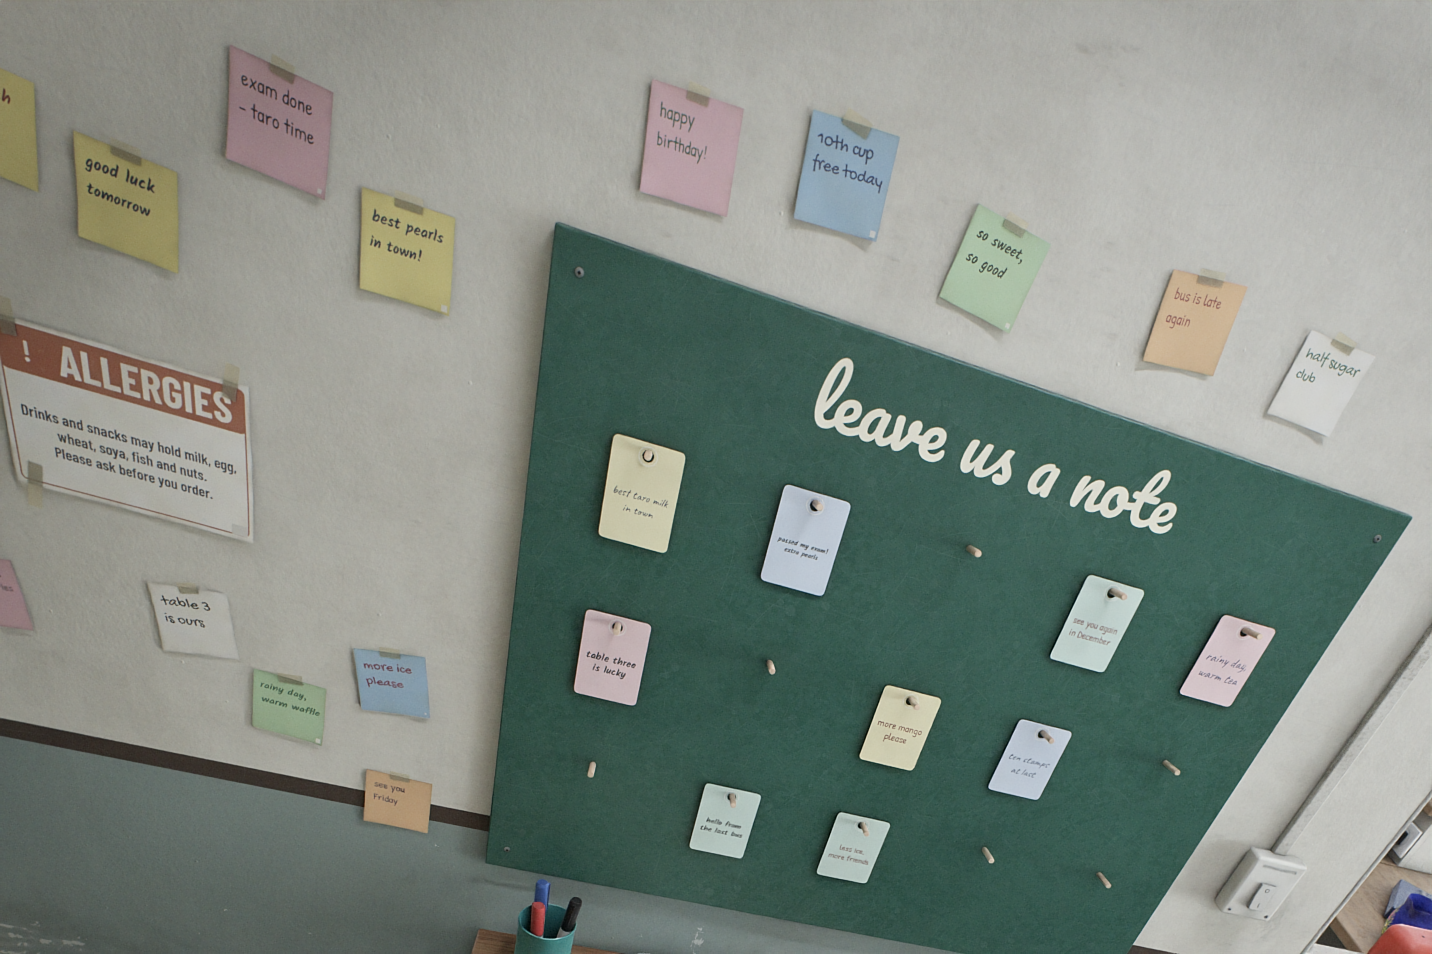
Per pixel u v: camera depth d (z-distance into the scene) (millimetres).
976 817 1288
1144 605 1116
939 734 1205
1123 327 950
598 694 1136
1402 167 883
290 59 787
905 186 868
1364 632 1173
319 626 1083
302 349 915
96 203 835
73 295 877
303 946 1370
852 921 1388
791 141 842
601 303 895
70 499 983
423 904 1337
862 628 1111
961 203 878
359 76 797
